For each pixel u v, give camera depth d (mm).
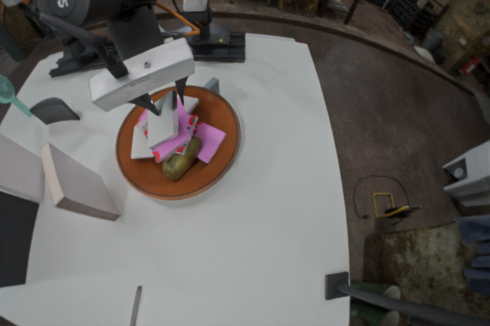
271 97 542
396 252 799
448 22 1873
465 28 1573
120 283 323
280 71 592
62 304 272
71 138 442
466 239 381
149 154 372
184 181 383
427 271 567
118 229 369
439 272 502
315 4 1855
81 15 85
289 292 350
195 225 392
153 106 267
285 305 338
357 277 1013
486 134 1870
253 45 640
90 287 306
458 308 359
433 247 572
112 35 151
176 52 131
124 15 143
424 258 605
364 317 720
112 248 351
